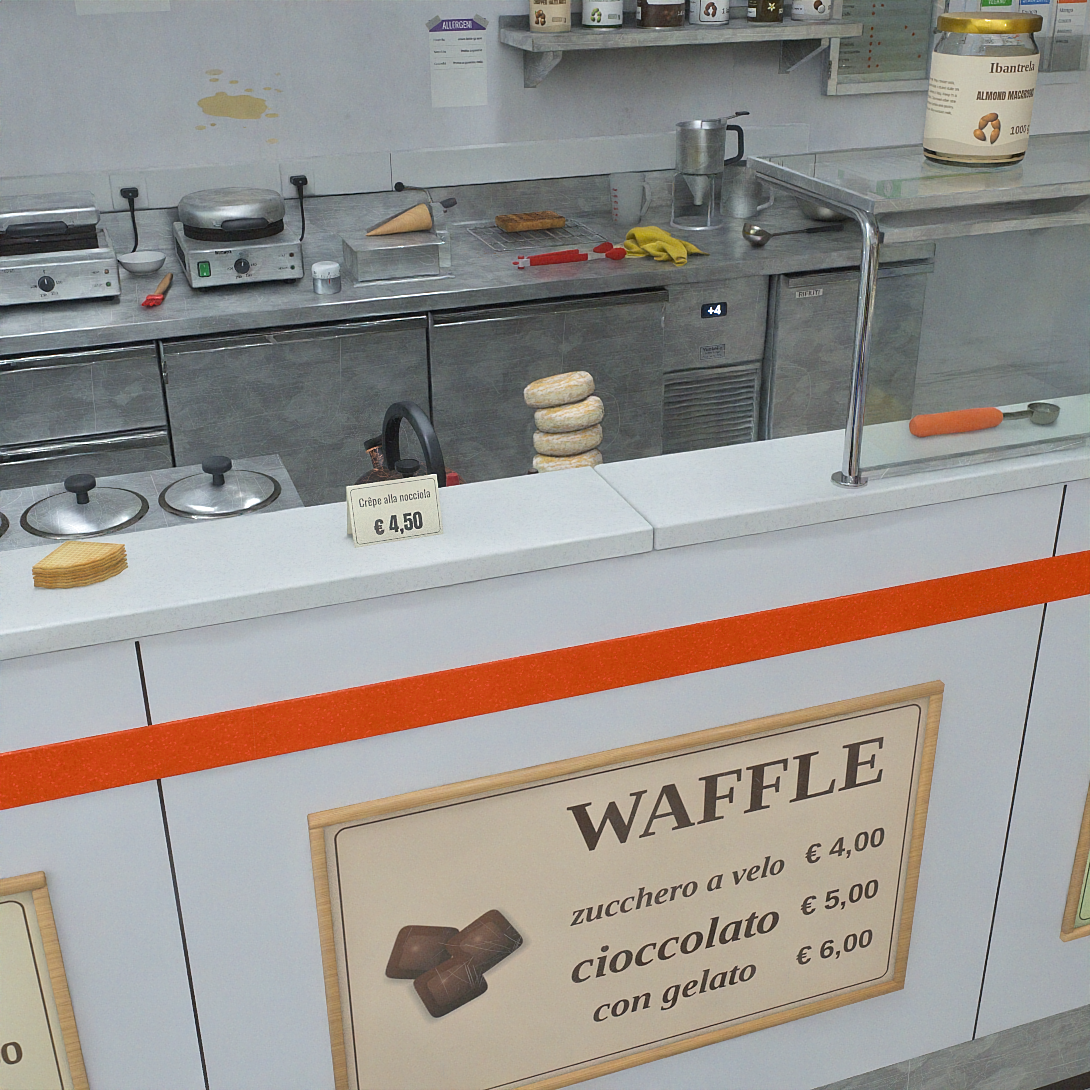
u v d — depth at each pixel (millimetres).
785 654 1514
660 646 1449
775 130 3802
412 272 3106
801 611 1495
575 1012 1626
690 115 3747
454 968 1534
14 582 1281
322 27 3336
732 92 3761
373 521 1344
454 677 1377
